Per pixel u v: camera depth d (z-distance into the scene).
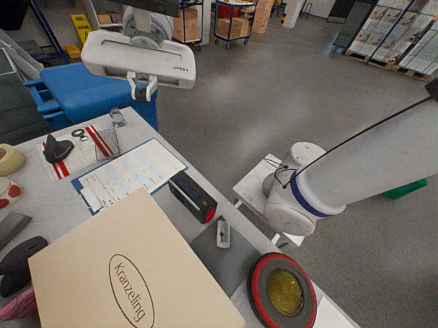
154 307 0.209
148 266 0.236
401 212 1.578
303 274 0.378
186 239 0.468
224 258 0.447
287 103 2.696
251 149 1.924
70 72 0.866
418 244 1.392
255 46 4.525
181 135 1.956
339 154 0.369
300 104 2.718
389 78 3.959
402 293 1.154
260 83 3.073
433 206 1.662
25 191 0.509
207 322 0.205
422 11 3.601
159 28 0.316
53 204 0.493
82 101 0.739
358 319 1.040
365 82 3.636
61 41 2.892
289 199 0.489
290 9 6.100
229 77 3.104
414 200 1.686
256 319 0.376
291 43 5.101
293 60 4.096
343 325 0.383
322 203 0.423
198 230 0.487
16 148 0.608
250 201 0.778
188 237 0.472
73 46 2.968
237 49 4.206
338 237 1.362
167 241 0.259
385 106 2.984
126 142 0.681
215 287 0.228
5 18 2.083
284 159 0.673
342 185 0.366
